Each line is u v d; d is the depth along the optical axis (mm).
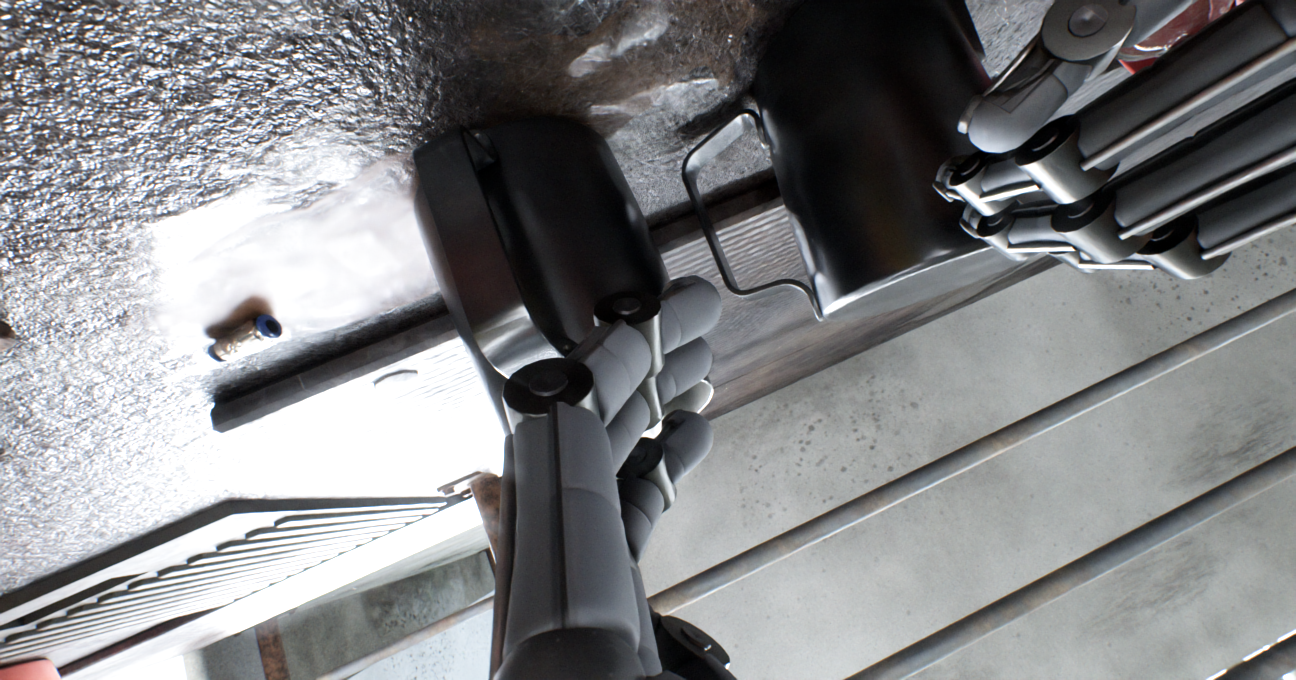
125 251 182
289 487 512
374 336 310
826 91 202
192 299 218
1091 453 1628
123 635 878
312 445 378
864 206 192
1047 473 1613
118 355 230
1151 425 1650
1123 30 99
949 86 187
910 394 1681
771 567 1547
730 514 1587
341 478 560
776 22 213
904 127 186
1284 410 1660
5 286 175
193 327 234
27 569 420
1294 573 1534
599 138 221
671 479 113
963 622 839
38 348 207
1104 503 1589
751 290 241
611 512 60
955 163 147
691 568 1548
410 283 274
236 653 1668
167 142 154
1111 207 117
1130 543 862
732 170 308
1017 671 1472
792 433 1650
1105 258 124
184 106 147
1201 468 1614
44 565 428
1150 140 105
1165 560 1546
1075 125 111
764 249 399
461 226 147
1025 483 1606
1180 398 1672
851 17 200
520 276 183
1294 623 1499
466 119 192
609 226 194
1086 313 1749
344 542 848
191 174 167
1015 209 142
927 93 187
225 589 787
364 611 2400
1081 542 1560
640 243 202
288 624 1928
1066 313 1749
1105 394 926
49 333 203
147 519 430
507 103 193
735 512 1589
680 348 111
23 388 225
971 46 213
